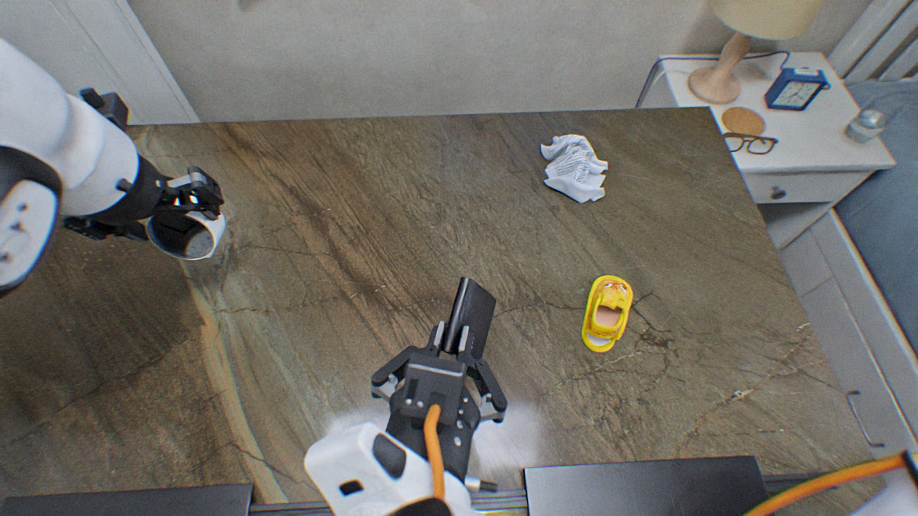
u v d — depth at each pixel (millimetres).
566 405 650
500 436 629
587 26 1214
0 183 284
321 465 330
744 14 961
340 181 848
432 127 918
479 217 810
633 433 632
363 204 822
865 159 1088
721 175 861
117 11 947
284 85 1339
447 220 806
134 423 634
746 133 1120
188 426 633
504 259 768
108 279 745
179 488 571
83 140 354
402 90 1369
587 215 813
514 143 898
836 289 1285
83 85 1069
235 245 778
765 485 586
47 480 598
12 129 295
